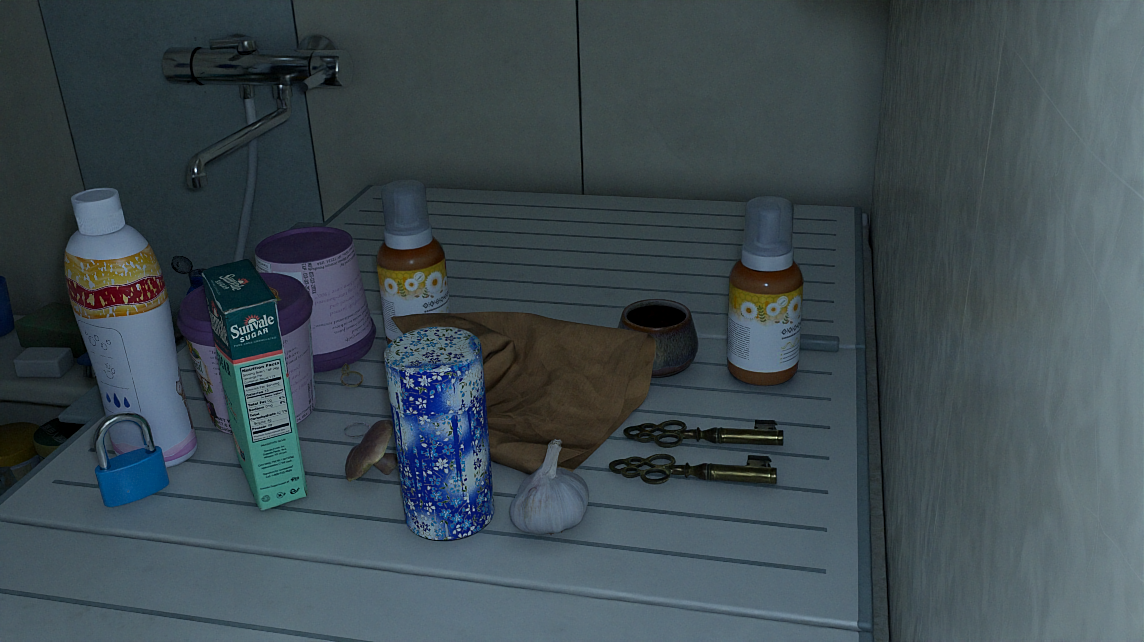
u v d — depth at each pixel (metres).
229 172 1.611
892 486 0.785
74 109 1.624
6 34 1.594
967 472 0.436
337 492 0.863
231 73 1.442
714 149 1.428
